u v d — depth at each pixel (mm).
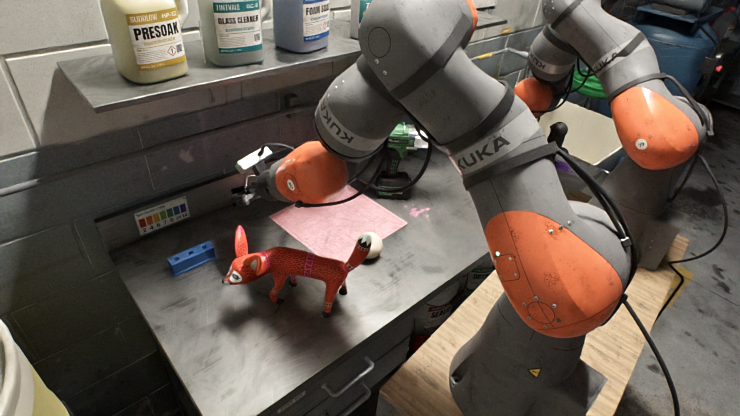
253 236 1254
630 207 1149
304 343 983
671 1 2351
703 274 2598
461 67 572
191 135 1144
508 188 603
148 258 1155
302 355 959
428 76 565
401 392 870
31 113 915
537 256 581
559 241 576
